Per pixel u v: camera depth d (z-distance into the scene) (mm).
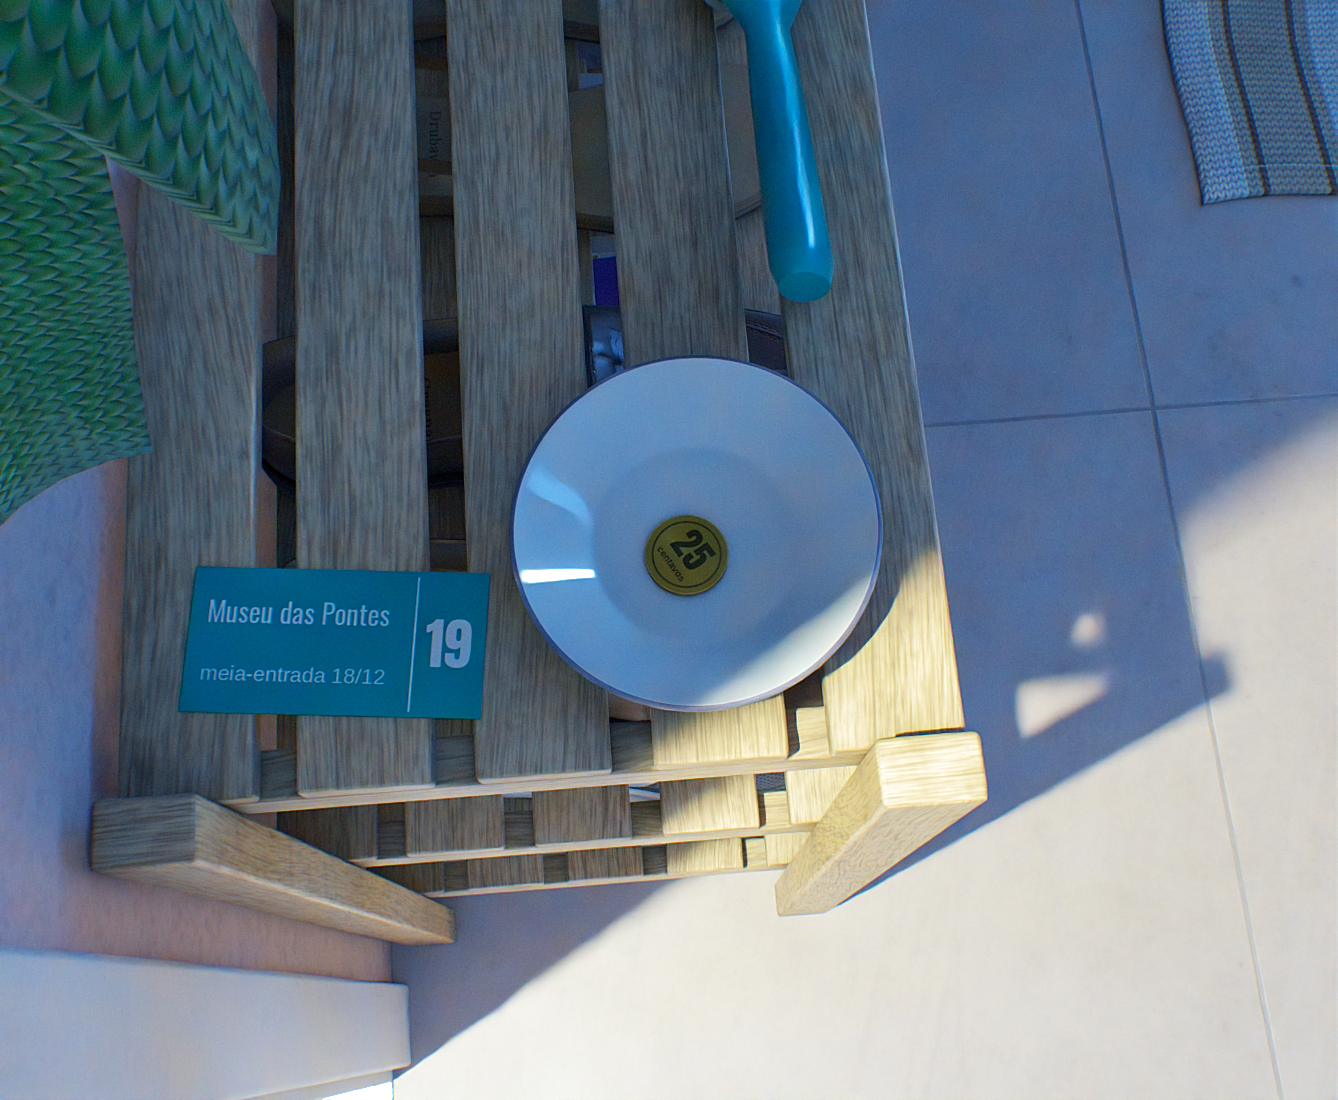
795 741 453
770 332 643
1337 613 947
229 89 127
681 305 486
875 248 491
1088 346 1003
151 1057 450
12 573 403
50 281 224
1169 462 978
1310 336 1004
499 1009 880
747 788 618
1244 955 885
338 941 754
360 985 749
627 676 428
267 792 450
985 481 975
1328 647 940
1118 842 905
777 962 886
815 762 458
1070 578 955
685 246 492
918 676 448
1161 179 1040
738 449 461
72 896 426
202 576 459
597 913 896
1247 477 974
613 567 451
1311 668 936
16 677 400
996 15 1081
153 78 112
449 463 624
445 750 453
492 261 491
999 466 978
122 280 231
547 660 451
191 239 494
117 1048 423
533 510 442
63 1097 384
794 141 469
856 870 611
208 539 463
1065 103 1059
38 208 206
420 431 474
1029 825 909
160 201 499
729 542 453
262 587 458
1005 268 1021
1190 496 971
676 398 457
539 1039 875
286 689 448
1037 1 1084
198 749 444
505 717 446
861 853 541
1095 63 1068
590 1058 871
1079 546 961
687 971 885
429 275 690
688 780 619
